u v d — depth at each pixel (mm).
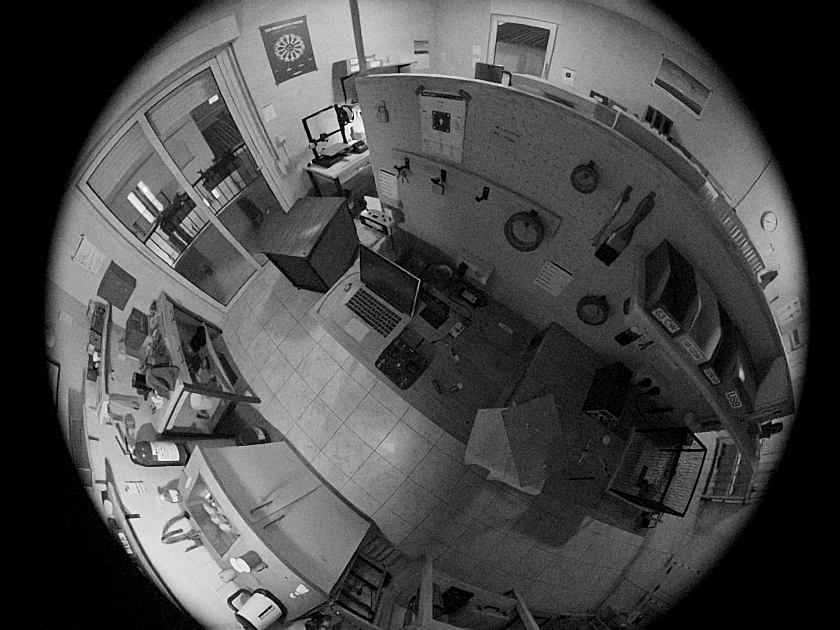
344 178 1612
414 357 838
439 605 536
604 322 563
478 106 367
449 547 1018
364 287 1011
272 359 1624
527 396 698
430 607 465
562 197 432
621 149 244
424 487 1239
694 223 206
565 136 309
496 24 934
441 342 912
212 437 1059
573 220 458
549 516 1063
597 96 1021
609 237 393
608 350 686
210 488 462
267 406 1455
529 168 432
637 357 582
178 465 524
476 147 472
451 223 788
